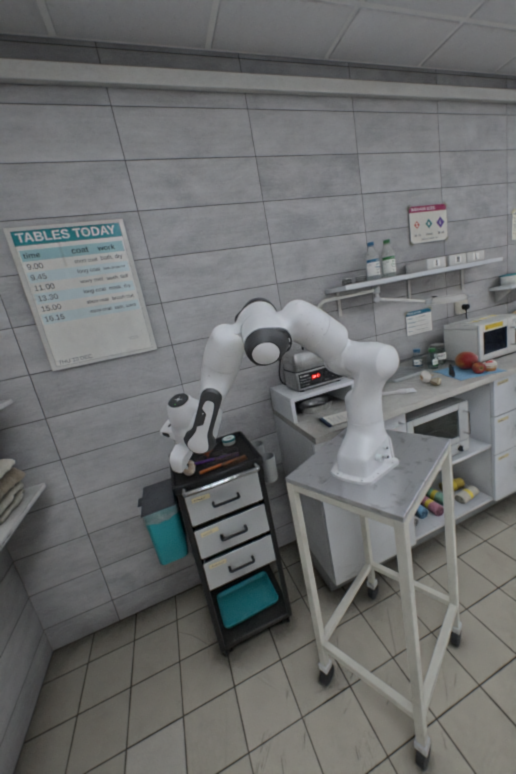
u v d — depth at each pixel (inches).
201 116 53.94
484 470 70.46
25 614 53.79
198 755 41.10
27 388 51.07
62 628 58.85
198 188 55.52
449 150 73.28
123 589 61.84
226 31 49.56
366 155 66.00
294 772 38.01
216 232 57.73
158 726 44.88
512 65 72.08
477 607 52.54
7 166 45.98
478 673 43.99
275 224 61.39
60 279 49.97
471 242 80.04
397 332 76.07
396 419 55.74
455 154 74.06
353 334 71.69
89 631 60.73
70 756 43.44
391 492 32.26
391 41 58.06
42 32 44.24
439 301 59.92
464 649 47.07
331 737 40.41
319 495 35.47
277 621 53.73
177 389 59.59
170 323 57.33
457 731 38.83
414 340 78.34
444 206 74.80
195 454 54.94
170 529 46.75
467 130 74.22
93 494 57.15
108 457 57.09
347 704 43.35
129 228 52.70
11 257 47.76
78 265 50.54
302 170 61.65
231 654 52.53
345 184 65.33
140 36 47.65
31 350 50.47
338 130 62.99
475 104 73.89
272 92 56.95
